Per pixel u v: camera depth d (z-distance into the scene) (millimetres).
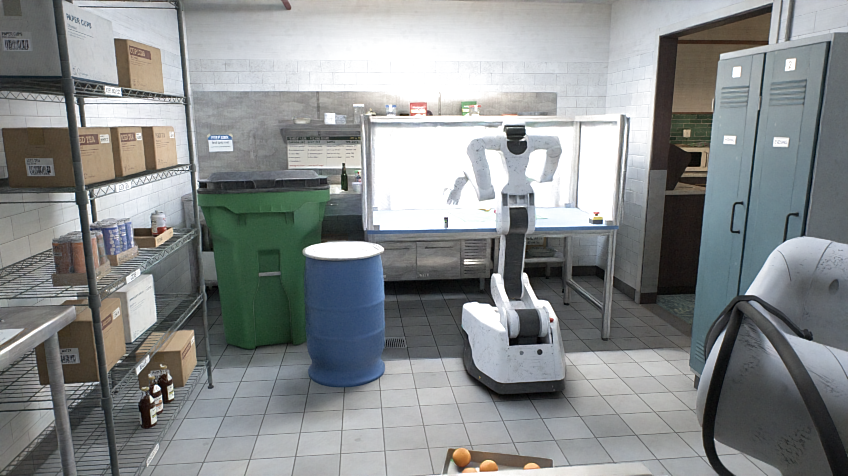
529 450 2578
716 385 356
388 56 4919
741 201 2675
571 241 4515
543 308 3137
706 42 6583
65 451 1795
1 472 2150
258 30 4767
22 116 2398
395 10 4851
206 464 2480
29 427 2394
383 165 4336
